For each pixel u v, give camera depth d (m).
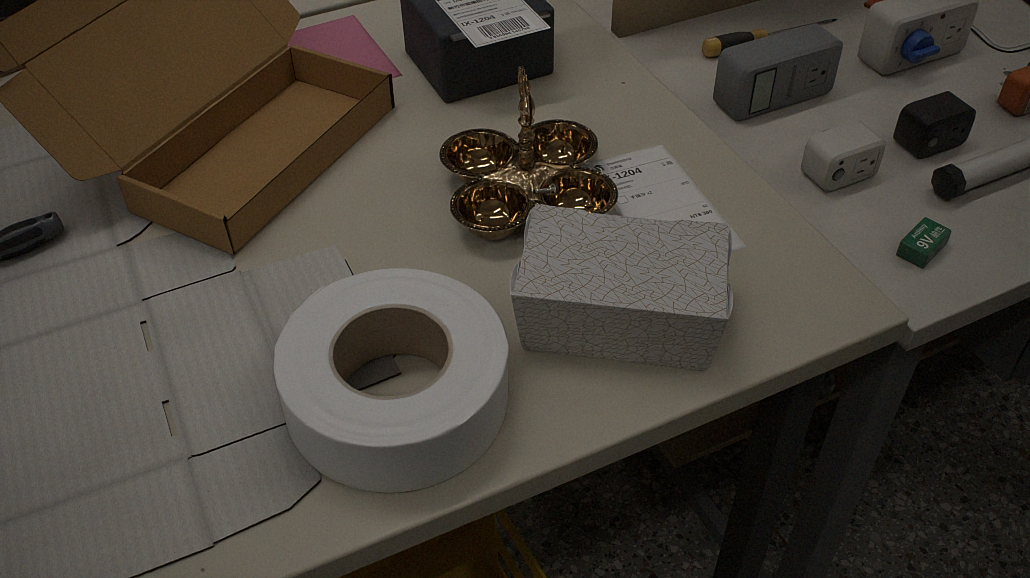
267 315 0.748
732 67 0.923
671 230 0.721
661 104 0.942
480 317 0.671
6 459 0.656
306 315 0.672
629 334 0.687
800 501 1.524
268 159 0.887
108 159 0.806
